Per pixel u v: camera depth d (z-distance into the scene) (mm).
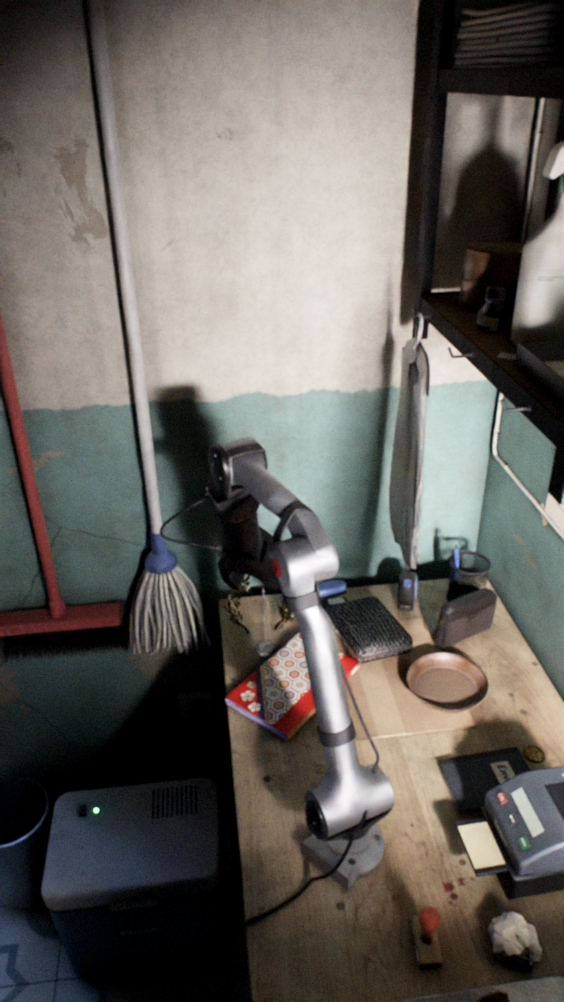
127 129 1183
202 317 1354
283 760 1209
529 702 1311
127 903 1534
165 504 1542
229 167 1231
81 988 1667
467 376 1483
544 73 771
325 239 1311
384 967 923
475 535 1687
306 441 1510
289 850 1067
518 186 1307
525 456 1402
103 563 1596
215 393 1432
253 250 1305
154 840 1623
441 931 961
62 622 1582
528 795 1009
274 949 945
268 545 1288
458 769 1176
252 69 1163
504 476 1509
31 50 1112
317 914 984
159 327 1353
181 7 1109
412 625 1492
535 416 861
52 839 1628
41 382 1376
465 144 1260
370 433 1520
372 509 1615
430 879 1025
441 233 1332
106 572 1609
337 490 1579
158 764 1934
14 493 1484
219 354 1393
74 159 1195
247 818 1115
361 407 1487
